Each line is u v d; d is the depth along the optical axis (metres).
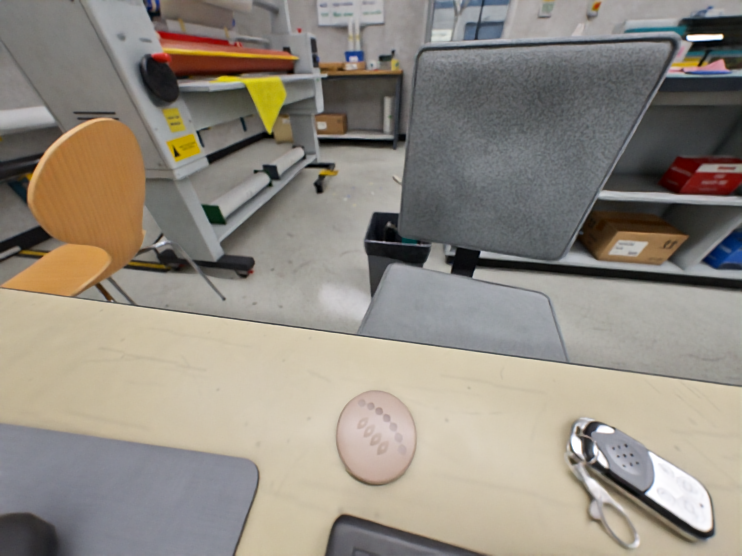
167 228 1.259
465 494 0.151
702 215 1.192
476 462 0.163
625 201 1.366
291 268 1.506
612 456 0.153
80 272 0.797
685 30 2.571
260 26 3.395
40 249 1.715
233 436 0.177
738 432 0.173
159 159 0.951
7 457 0.166
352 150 3.605
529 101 0.473
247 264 1.349
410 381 0.205
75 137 0.540
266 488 0.154
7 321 0.262
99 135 0.596
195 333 0.246
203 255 1.342
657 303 1.240
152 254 1.646
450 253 1.408
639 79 0.412
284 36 2.031
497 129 0.516
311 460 0.165
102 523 0.141
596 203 1.398
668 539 0.135
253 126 4.013
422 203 0.644
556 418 0.182
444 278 0.716
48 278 0.767
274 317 1.212
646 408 0.186
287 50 2.085
